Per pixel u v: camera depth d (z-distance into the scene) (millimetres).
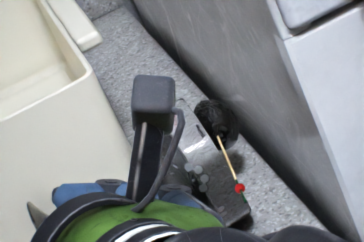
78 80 737
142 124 467
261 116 778
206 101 758
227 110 754
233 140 757
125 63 1040
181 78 968
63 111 741
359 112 629
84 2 1151
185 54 981
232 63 782
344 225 694
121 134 766
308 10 590
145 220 438
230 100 872
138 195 472
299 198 798
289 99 661
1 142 736
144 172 471
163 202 481
